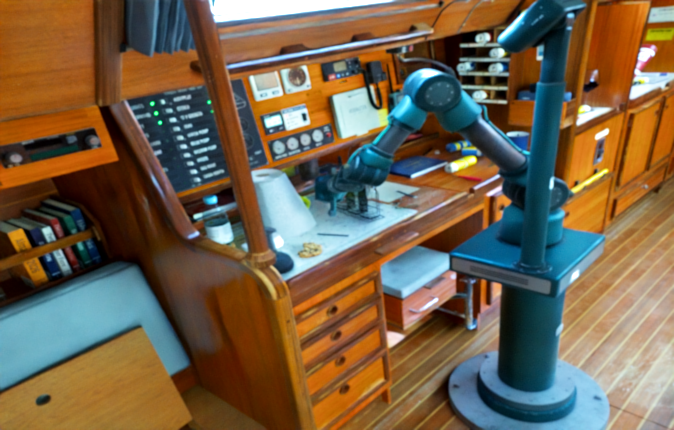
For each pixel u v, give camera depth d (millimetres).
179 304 1510
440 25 1813
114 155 1186
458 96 1266
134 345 1459
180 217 1271
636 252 2858
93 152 1153
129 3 974
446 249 2201
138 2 955
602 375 2027
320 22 1375
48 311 1358
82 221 1536
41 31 938
